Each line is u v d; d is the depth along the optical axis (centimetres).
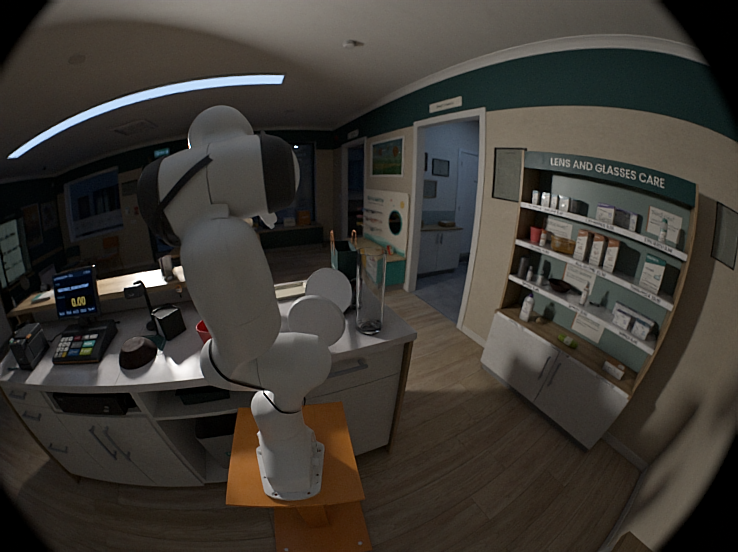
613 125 78.1
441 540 71.1
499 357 169.2
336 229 585.0
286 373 39.9
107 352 65.3
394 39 142.2
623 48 39.9
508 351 160.8
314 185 565.4
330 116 413.6
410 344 94.3
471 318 235.6
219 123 27.3
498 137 168.7
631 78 48.7
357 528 81.4
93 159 308.7
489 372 186.7
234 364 33.8
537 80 116.0
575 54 77.0
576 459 91.4
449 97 204.0
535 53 104.4
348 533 78.6
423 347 227.0
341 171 502.8
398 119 292.0
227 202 25.7
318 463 49.3
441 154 363.5
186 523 66.2
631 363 86.4
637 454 61.7
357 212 612.6
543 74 109.0
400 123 290.1
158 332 81.4
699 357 35.6
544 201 131.1
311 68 201.4
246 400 84.4
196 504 79.7
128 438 61.9
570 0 36.0
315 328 78.3
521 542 56.2
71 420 47.1
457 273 409.2
